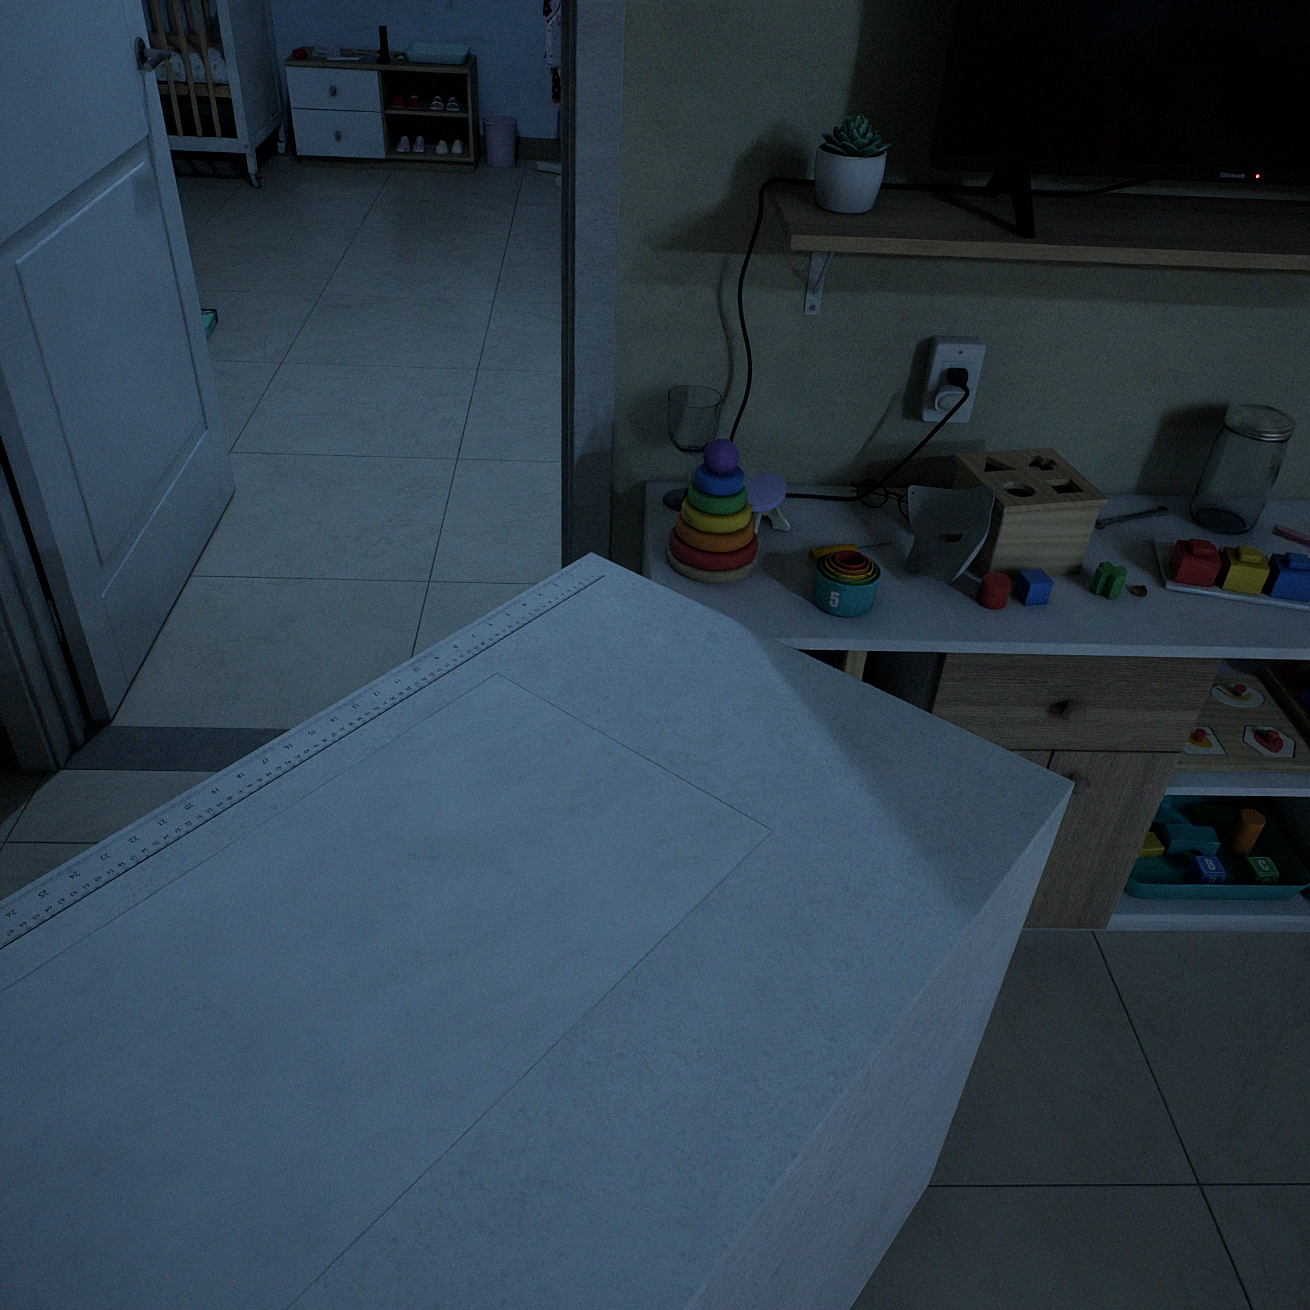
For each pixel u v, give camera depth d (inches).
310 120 202.30
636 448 67.55
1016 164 53.22
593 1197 28.09
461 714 42.41
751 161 58.12
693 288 61.93
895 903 36.11
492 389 135.68
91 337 80.64
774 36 54.75
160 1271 26.21
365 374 137.32
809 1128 29.83
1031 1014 68.54
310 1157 28.55
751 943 34.57
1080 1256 57.12
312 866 36.15
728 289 62.03
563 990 32.88
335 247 173.76
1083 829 65.53
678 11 53.99
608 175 57.86
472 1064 30.84
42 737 78.80
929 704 60.48
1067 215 55.69
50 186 74.08
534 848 37.23
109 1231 26.87
